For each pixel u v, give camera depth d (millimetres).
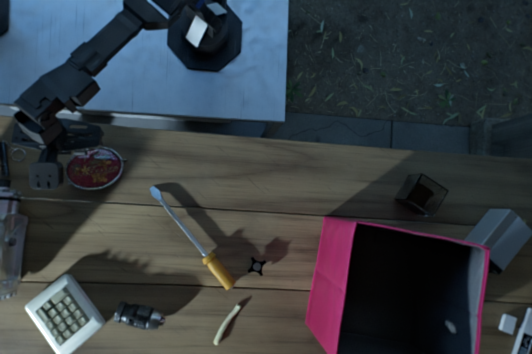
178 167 1107
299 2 2011
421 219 1172
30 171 797
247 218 1118
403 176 1175
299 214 1137
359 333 1117
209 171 1115
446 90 2063
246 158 1129
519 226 1115
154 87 1242
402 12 2066
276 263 1119
